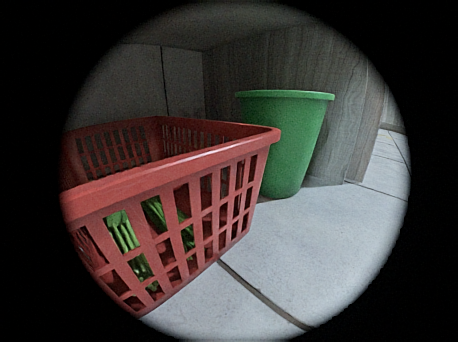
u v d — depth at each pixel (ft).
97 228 0.254
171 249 0.729
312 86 1.203
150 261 0.384
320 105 0.815
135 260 0.562
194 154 0.344
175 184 0.356
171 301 0.520
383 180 1.357
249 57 1.489
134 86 1.489
